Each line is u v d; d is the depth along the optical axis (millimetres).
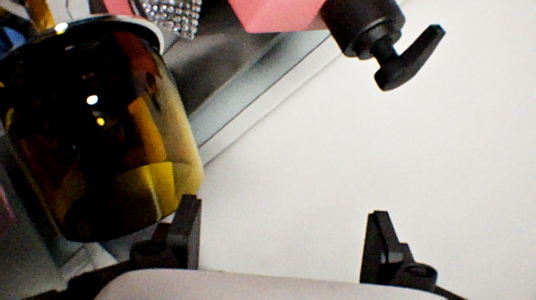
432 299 181
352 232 515
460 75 454
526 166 434
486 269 455
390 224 240
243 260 582
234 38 535
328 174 523
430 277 208
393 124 487
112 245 476
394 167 489
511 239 444
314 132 527
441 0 457
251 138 565
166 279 177
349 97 506
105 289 173
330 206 525
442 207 470
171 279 178
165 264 201
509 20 432
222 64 545
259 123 558
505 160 441
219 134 577
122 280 176
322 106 521
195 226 237
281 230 555
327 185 524
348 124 509
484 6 440
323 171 525
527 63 428
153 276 179
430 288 201
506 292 449
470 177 456
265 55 545
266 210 562
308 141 531
